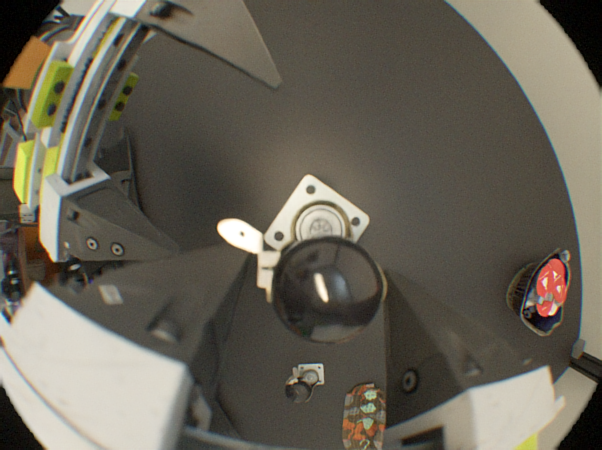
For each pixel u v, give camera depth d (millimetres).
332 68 356
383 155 343
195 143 385
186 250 381
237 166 373
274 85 77
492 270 313
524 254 302
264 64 72
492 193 315
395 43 342
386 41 344
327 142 355
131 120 414
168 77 404
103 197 93
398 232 338
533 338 288
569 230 278
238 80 379
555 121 243
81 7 156
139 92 415
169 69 405
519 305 256
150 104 407
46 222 74
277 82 77
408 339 65
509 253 308
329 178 353
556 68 154
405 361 62
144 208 397
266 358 359
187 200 383
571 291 270
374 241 342
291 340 354
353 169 349
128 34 57
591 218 211
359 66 350
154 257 102
